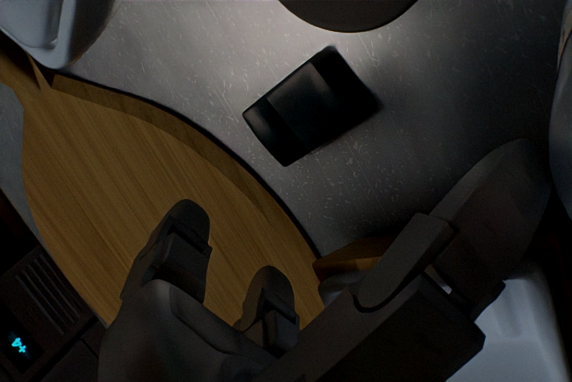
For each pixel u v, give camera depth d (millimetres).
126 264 428
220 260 354
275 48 247
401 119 234
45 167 406
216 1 248
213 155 301
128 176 352
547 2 172
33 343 1466
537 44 183
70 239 458
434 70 212
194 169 313
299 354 124
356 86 236
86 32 213
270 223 307
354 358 110
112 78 318
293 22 234
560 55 132
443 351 112
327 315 127
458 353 112
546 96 193
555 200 215
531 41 184
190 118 303
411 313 107
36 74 340
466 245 113
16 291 1467
